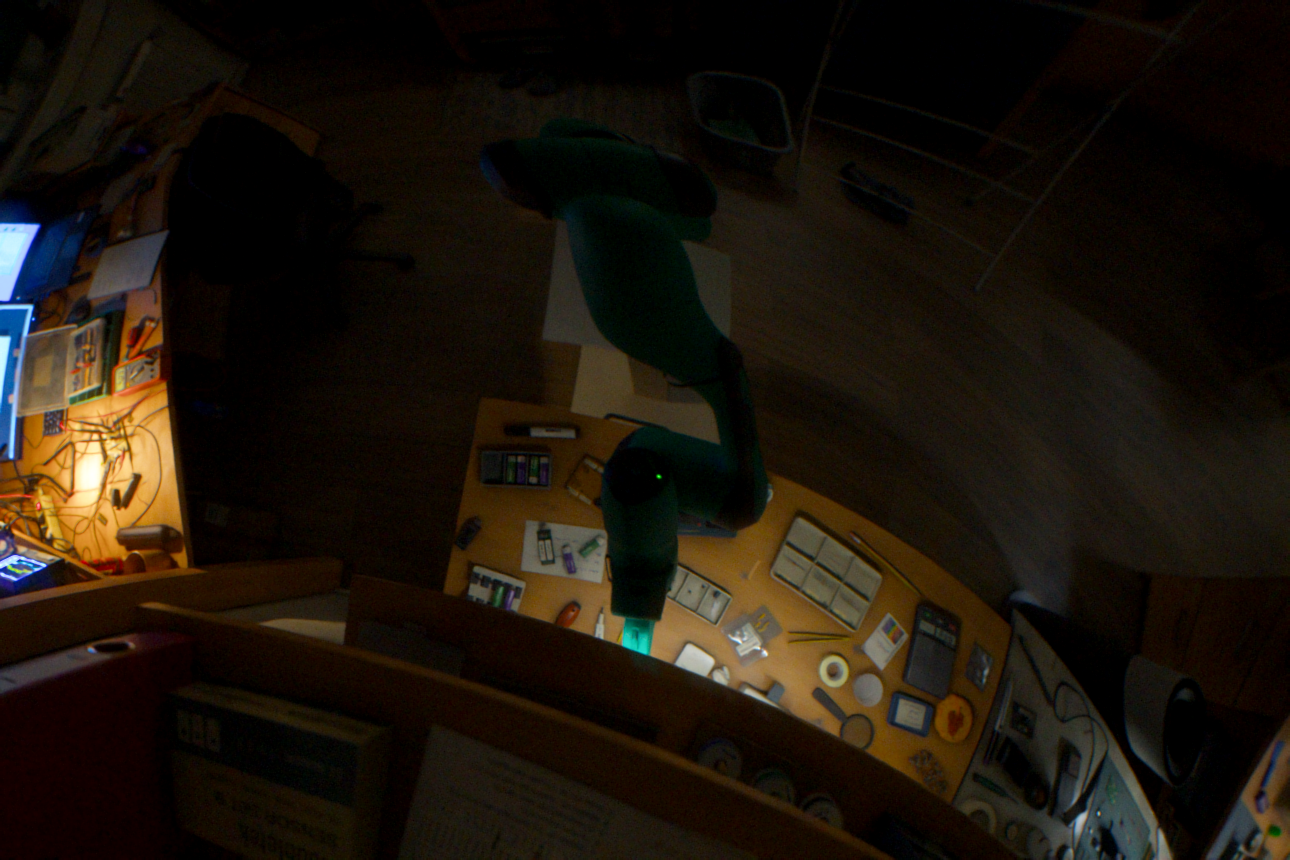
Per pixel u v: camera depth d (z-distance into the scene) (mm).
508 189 203
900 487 817
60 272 765
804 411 877
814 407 849
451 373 1304
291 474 1709
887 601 599
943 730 614
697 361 294
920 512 814
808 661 729
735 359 281
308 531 1800
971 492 624
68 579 1099
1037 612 564
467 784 332
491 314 1139
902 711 662
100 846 373
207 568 1286
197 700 344
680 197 132
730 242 583
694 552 746
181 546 1228
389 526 1666
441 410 1386
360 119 592
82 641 1028
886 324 427
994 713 547
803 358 764
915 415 618
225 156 387
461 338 1224
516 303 1086
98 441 1097
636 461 433
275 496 1780
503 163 168
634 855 301
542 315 1080
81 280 867
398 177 854
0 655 865
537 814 319
